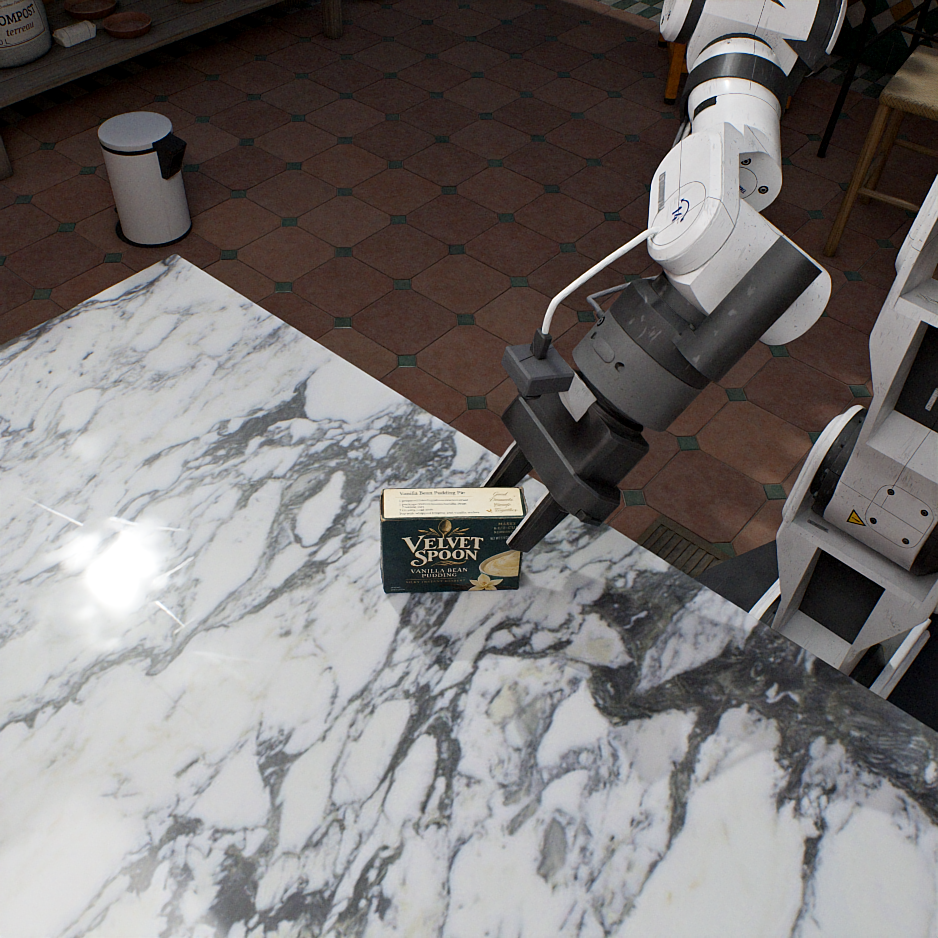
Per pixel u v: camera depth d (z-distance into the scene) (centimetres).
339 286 229.3
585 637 75.6
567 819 65.4
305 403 92.7
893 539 98.9
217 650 73.6
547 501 70.3
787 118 296.6
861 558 105.4
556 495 68.3
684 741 69.7
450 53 320.0
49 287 225.6
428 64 313.6
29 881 61.2
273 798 65.7
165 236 236.8
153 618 75.4
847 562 105.3
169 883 61.5
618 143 281.5
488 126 286.0
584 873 62.9
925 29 307.2
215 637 74.4
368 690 71.7
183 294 103.8
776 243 59.6
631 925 60.7
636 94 303.9
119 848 62.9
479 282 232.2
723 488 188.6
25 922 59.5
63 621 74.9
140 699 70.5
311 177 262.8
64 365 95.4
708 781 67.6
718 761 68.7
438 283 231.4
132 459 86.9
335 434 90.0
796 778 67.9
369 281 231.1
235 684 71.7
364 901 61.2
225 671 72.4
